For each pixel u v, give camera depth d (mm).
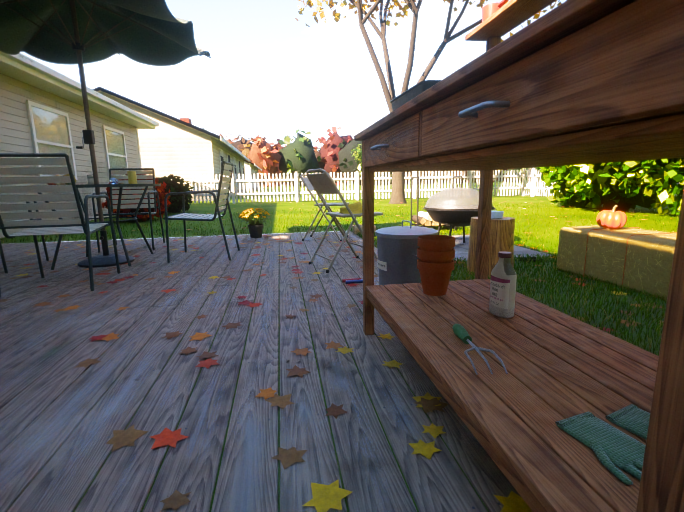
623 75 404
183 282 2848
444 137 844
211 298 2434
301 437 1086
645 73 380
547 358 1008
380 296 1582
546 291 2446
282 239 4961
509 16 1450
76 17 3261
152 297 2479
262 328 1911
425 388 1330
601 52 430
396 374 1431
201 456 1017
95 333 1887
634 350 1046
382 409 1212
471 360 959
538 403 807
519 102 579
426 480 921
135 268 3365
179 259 3739
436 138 886
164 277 3015
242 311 2173
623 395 831
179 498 875
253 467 974
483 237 1801
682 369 359
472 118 719
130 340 1793
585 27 451
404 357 1568
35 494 901
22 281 2968
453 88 770
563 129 498
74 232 2666
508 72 602
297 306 2245
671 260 2157
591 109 447
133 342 1769
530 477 607
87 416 1204
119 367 1527
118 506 863
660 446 384
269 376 1433
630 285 2402
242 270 3185
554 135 542
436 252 1513
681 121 369
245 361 1558
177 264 3503
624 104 405
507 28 1564
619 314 1912
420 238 1553
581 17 441
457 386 879
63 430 1137
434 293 1572
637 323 1812
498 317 1315
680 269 357
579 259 2776
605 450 652
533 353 1039
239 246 4467
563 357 1012
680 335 360
